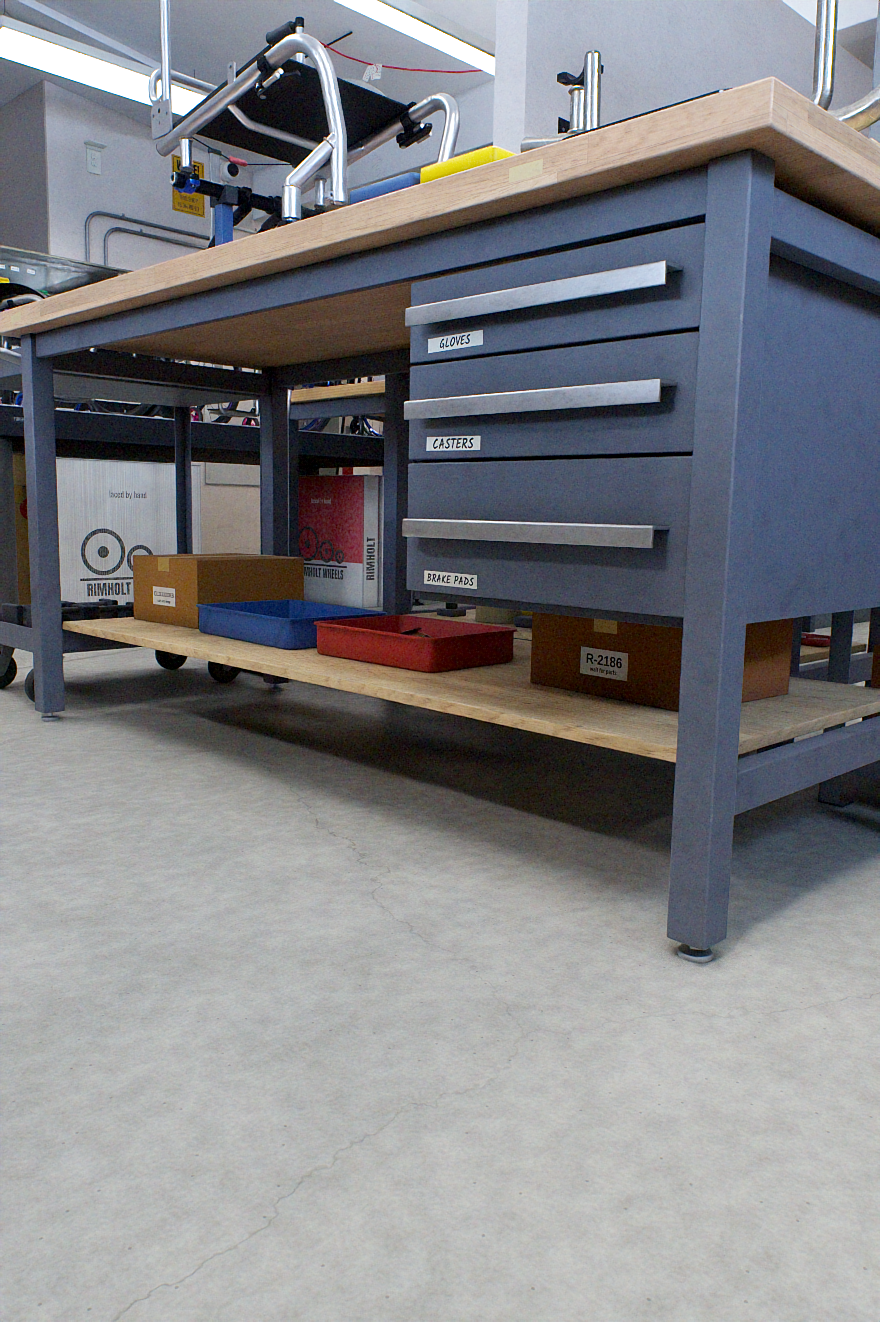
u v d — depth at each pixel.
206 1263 0.671
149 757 2.010
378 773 1.924
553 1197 0.743
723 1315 0.636
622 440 1.154
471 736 2.257
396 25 3.483
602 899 1.319
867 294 1.332
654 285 1.070
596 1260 0.681
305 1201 0.733
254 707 2.532
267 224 2.382
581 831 1.599
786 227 1.079
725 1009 1.031
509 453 1.275
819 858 1.495
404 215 1.292
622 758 2.083
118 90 5.469
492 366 1.283
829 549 1.340
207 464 6.995
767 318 1.159
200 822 1.604
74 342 2.069
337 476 5.159
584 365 1.182
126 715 2.404
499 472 1.290
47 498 2.254
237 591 2.284
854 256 1.197
